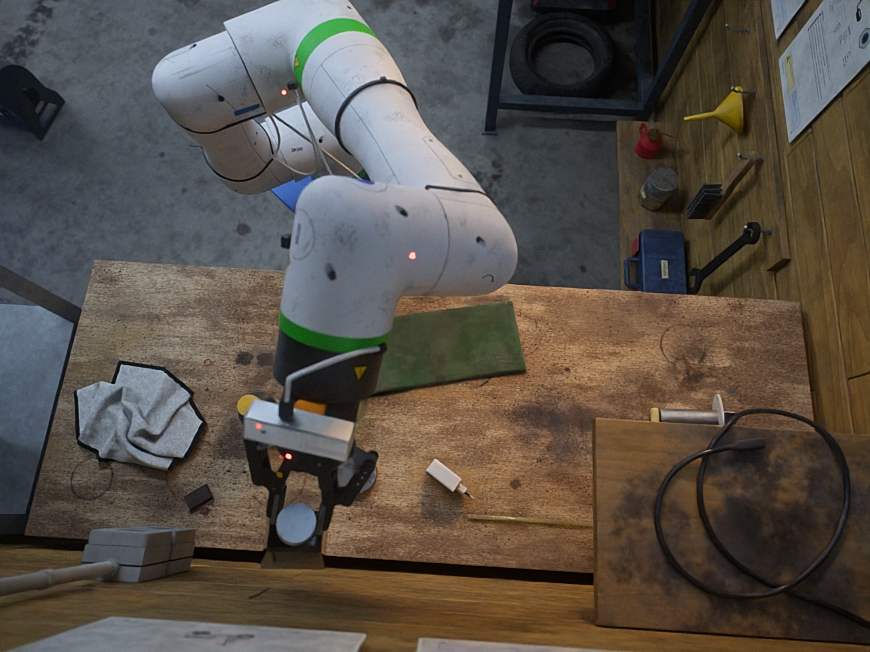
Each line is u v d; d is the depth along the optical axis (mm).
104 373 1125
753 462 699
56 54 2409
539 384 1121
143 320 1156
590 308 1166
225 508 1054
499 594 845
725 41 1639
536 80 2240
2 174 2246
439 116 2327
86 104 2339
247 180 1102
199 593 692
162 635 451
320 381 528
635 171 1939
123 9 2477
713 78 1706
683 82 1941
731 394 1117
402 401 1111
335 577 915
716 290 1602
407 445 1087
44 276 2124
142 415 1093
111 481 1066
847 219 1076
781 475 695
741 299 1173
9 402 1148
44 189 2227
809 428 1099
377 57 722
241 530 1043
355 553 1032
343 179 502
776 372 1130
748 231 1336
